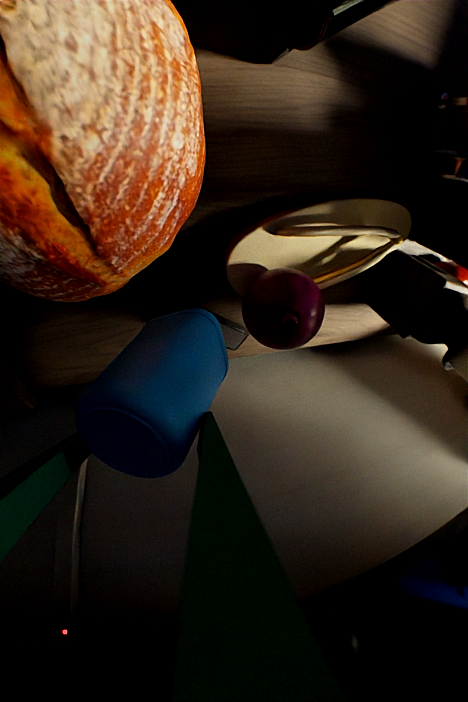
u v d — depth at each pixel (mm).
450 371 346
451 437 254
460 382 326
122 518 208
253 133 124
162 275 207
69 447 75
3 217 62
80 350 252
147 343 100
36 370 257
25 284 110
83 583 158
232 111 110
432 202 176
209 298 240
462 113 75
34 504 52
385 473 233
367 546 181
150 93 56
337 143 132
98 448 80
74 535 180
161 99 60
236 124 117
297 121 118
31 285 112
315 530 199
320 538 192
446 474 220
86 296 152
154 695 73
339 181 159
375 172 152
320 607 113
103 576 166
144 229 112
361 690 69
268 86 97
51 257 90
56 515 202
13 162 50
